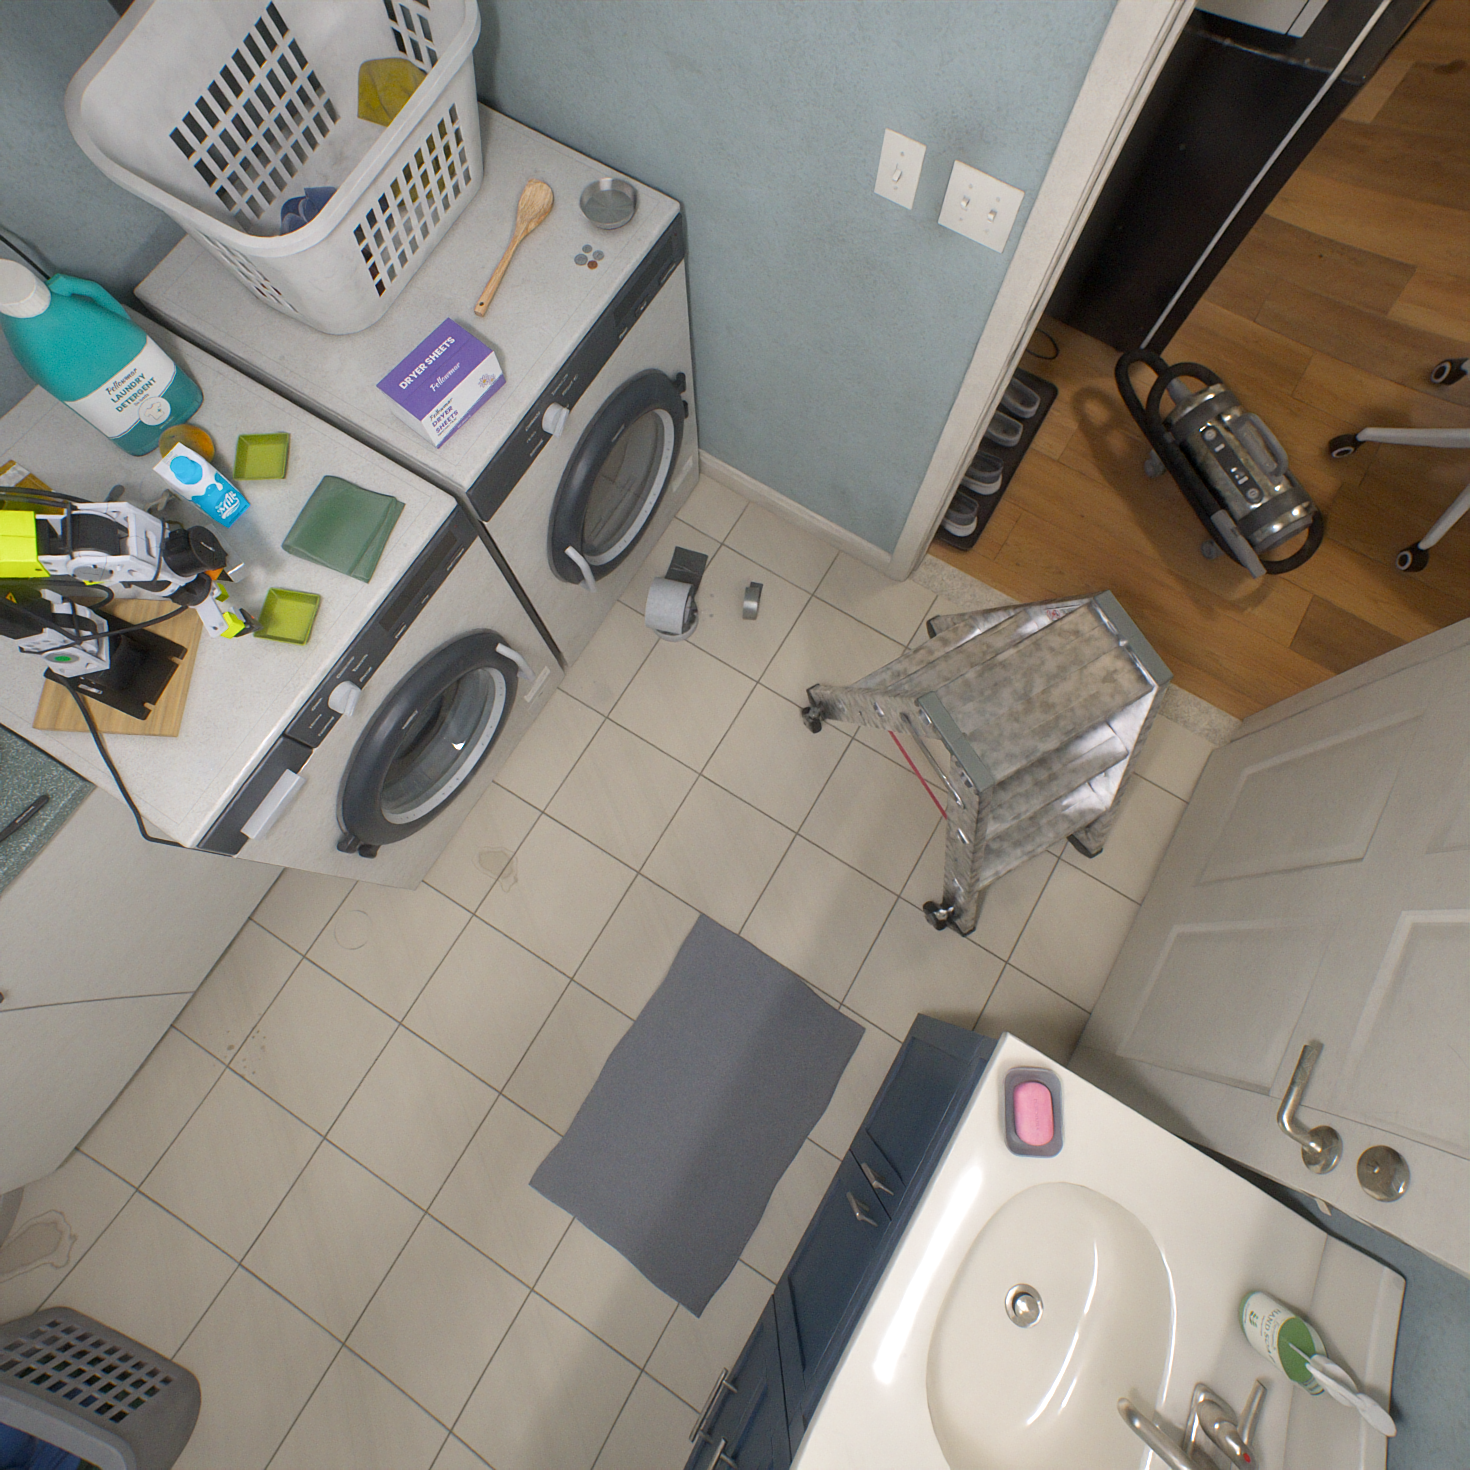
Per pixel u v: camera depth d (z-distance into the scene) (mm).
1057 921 2203
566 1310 1982
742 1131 2073
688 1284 1986
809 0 1185
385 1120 2088
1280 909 1601
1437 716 1477
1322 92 1855
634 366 1768
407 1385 1947
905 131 1268
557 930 2201
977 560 2464
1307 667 2377
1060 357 2637
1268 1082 1384
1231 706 2349
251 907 2102
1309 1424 1197
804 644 2401
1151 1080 1703
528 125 1697
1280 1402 1224
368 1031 2142
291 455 1452
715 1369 1951
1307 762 1804
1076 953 2183
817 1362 1393
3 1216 2019
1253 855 1808
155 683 1322
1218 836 2017
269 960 2187
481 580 1658
